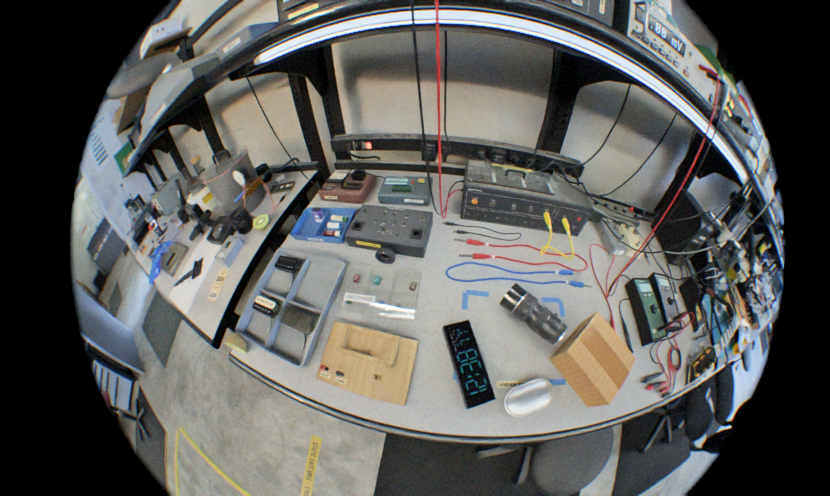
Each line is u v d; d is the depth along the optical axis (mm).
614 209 561
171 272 453
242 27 332
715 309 300
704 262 370
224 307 405
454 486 603
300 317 382
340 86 639
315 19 138
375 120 752
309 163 767
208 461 373
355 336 378
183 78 157
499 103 628
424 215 532
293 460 620
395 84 628
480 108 658
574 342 304
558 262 496
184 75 152
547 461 354
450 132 756
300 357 352
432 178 655
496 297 444
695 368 204
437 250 524
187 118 481
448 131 754
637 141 537
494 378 339
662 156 519
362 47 514
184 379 712
